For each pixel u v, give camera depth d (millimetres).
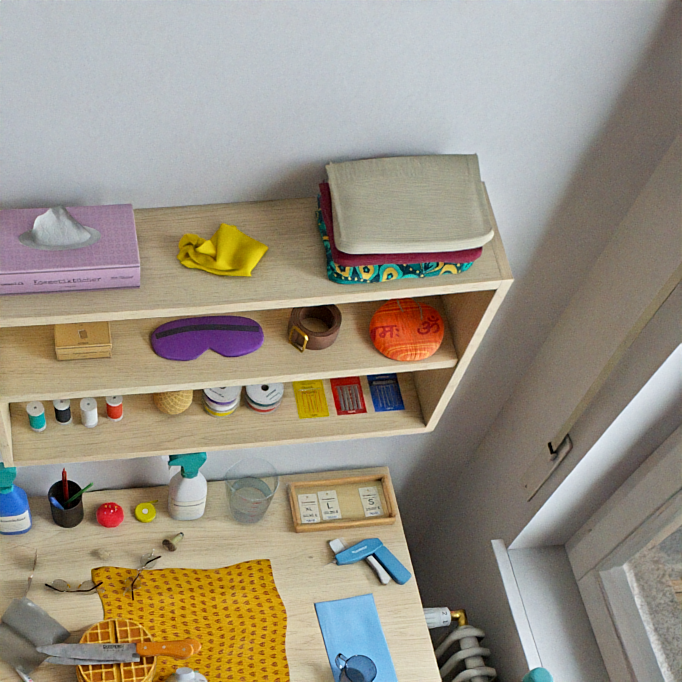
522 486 2137
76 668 2081
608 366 1737
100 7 1248
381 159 1484
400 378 1919
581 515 2138
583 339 1864
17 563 2221
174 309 1466
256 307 1485
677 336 1591
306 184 1542
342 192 1455
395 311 1697
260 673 2131
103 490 2341
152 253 1506
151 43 1298
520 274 1808
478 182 1474
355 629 2182
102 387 1641
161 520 2283
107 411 1837
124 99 1366
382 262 1456
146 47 1302
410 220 1435
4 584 2198
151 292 1474
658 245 1626
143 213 1538
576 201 1662
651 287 1650
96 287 1463
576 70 1430
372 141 1486
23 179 1467
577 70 1430
